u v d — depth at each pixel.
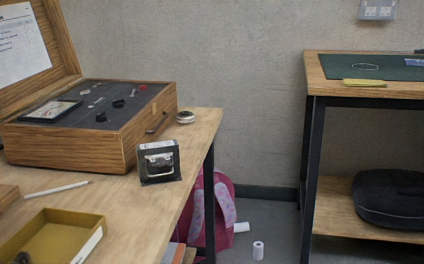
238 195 2.224
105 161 0.915
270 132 2.043
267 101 1.976
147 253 0.681
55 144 0.926
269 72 1.913
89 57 1.625
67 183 0.903
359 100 1.306
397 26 1.724
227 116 2.050
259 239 1.898
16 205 0.825
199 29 1.888
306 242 1.577
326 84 1.302
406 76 1.356
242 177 2.187
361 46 1.786
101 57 1.732
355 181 1.830
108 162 0.914
